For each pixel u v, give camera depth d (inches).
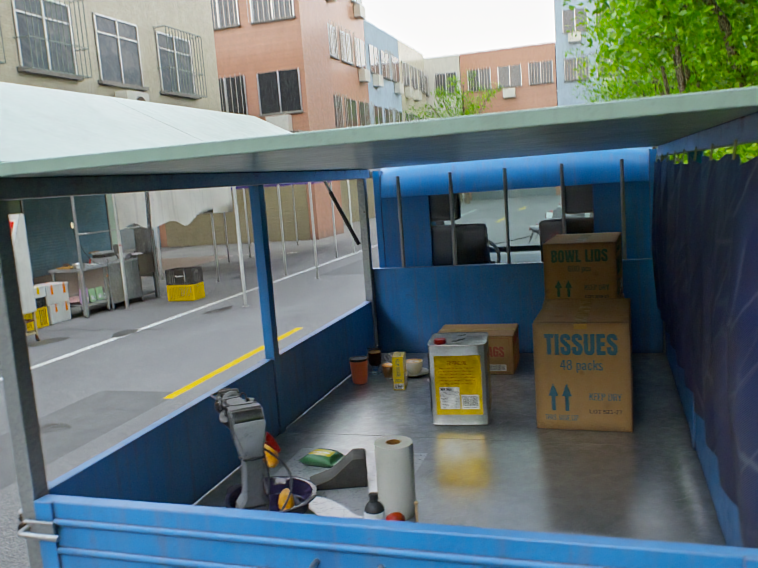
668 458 96.17
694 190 79.33
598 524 79.94
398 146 60.64
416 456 103.33
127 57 639.34
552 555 52.58
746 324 50.47
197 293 492.55
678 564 49.95
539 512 83.77
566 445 103.30
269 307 114.34
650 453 98.26
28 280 378.25
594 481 90.87
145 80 664.25
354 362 141.34
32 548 67.79
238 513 60.80
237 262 731.14
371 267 163.75
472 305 159.20
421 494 90.87
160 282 608.96
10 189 64.27
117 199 462.79
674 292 102.68
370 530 56.76
